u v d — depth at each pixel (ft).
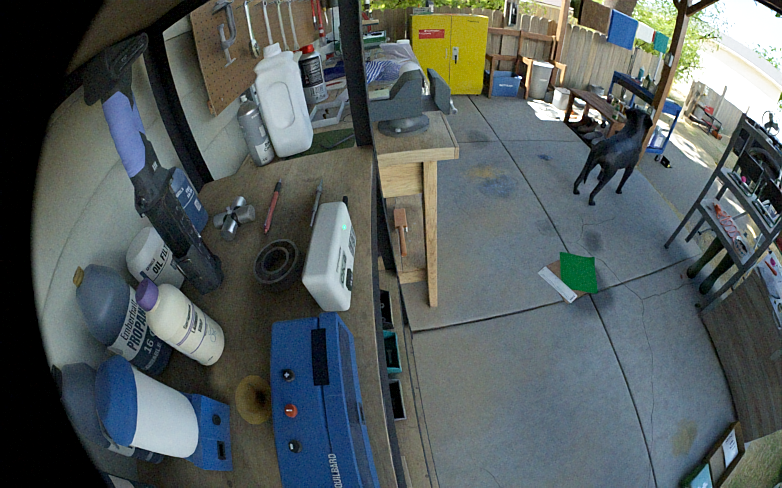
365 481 0.460
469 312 4.398
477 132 8.332
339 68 3.802
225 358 0.732
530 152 7.703
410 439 1.707
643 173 7.688
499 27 9.558
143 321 0.528
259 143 1.835
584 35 9.951
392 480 0.565
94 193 0.399
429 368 3.766
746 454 1.582
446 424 3.221
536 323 4.277
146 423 0.214
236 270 0.998
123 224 0.662
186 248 0.688
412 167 2.428
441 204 6.033
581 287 4.721
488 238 5.442
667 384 3.327
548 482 2.571
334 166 1.504
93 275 0.285
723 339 3.315
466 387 3.592
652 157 8.639
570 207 6.179
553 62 10.401
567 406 3.341
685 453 2.332
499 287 4.721
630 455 2.629
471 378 3.684
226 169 1.902
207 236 1.119
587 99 7.800
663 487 2.029
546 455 2.862
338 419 0.526
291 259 0.985
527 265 5.043
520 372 3.740
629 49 9.614
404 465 1.519
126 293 0.461
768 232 2.357
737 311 3.020
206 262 0.807
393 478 0.570
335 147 2.122
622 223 5.932
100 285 0.313
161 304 0.482
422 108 2.233
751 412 1.943
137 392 0.237
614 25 8.577
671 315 4.248
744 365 2.566
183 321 0.553
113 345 0.334
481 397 3.494
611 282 4.809
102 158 0.420
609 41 9.327
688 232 5.903
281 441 0.457
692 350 3.672
